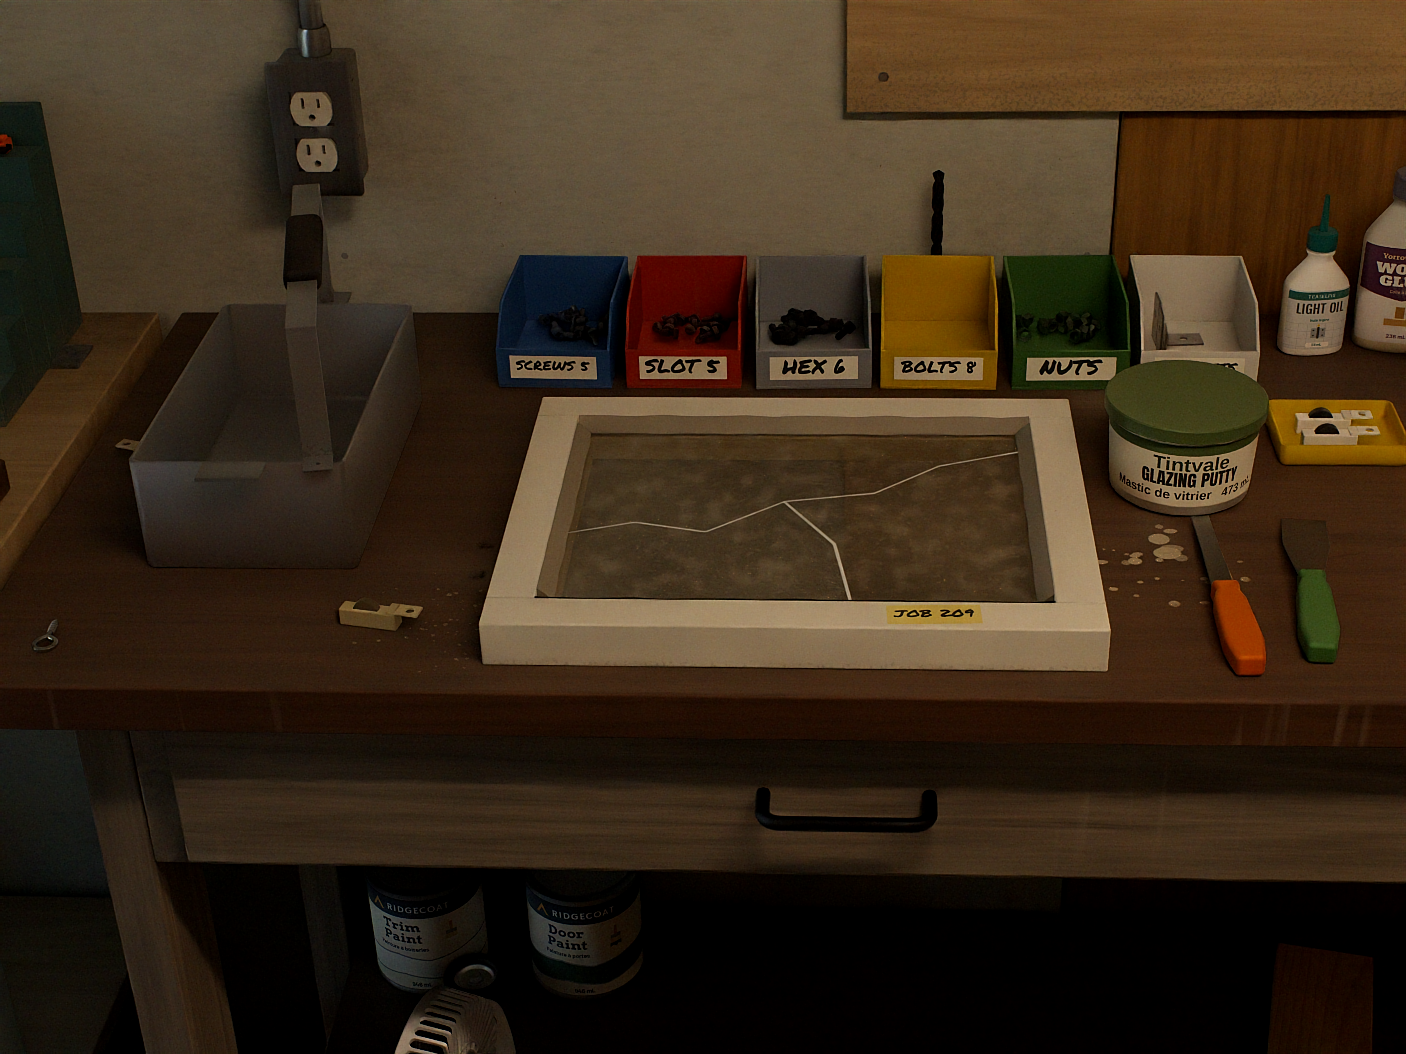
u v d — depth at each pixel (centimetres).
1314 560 144.4
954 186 177.2
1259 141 173.6
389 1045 199.6
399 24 172.8
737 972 207.0
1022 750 138.8
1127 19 167.9
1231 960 206.7
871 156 176.2
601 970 202.7
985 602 137.0
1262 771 138.6
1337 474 156.4
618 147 177.1
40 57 176.0
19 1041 171.8
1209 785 139.4
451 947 203.5
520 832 144.7
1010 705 133.2
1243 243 178.2
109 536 153.1
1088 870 143.6
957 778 140.3
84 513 156.1
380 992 205.9
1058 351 167.6
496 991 199.7
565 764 141.6
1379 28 167.1
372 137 177.9
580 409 161.4
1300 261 178.8
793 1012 202.1
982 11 168.3
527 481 152.0
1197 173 175.3
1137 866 143.2
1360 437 160.3
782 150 176.4
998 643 134.5
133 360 180.2
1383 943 208.1
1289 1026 193.4
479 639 140.3
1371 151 173.5
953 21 168.8
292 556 147.9
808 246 180.6
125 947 154.7
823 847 143.9
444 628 141.5
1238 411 149.5
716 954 209.3
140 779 146.7
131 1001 210.0
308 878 204.7
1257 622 139.7
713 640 135.6
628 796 142.6
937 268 177.8
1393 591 142.5
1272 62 169.0
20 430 167.8
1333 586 143.2
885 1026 200.1
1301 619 137.1
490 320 183.3
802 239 180.4
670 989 205.2
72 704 137.5
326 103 171.4
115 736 144.9
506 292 173.2
